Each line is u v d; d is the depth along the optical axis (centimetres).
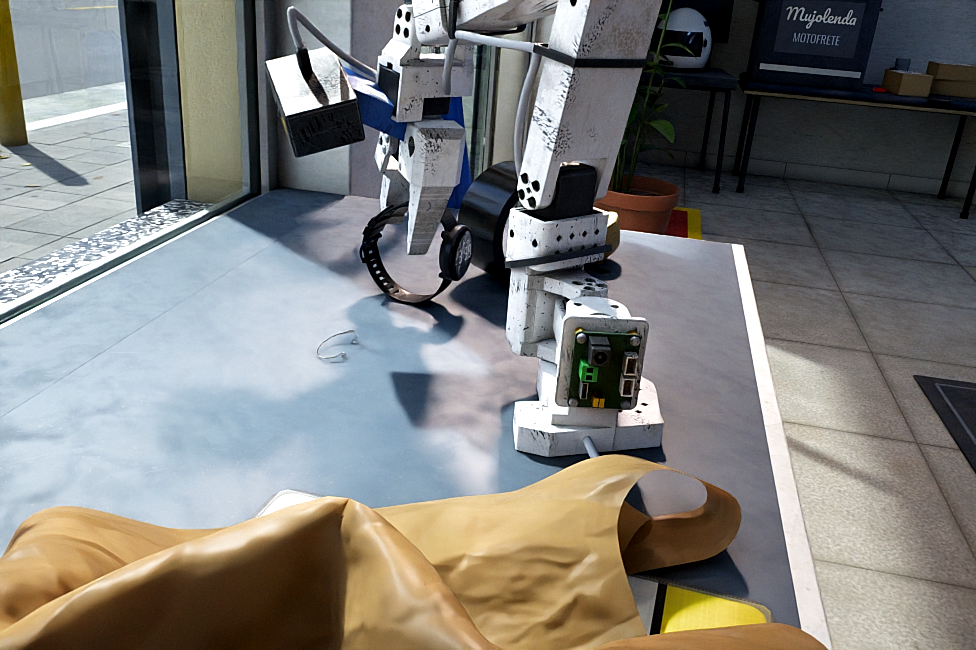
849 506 144.6
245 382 51.2
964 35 356.1
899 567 130.1
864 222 325.5
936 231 320.5
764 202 344.1
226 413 47.7
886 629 117.2
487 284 69.9
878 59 366.2
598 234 49.9
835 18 326.2
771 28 332.2
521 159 49.4
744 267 79.1
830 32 328.3
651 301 69.0
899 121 373.4
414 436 46.8
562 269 50.8
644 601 35.5
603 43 43.5
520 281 50.2
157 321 58.5
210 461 43.1
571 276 49.9
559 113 44.6
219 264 69.8
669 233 292.2
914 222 331.0
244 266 69.8
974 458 161.9
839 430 169.6
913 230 319.5
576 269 51.2
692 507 42.4
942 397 185.8
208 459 43.3
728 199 344.6
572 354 43.8
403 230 82.2
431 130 55.9
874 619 118.9
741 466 46.3
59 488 40.1
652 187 256.3
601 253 50.7
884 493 149.2
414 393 51.4
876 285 255.8
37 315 58.0
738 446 48.3
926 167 377.9
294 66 54.4
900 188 382.6
